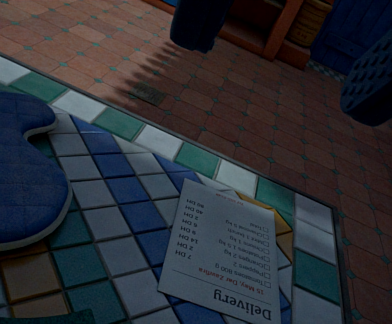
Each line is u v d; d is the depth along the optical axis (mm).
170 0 3367
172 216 377
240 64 3107
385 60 95
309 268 392
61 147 393
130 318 281
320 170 2234
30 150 340
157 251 336
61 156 386
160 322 286
